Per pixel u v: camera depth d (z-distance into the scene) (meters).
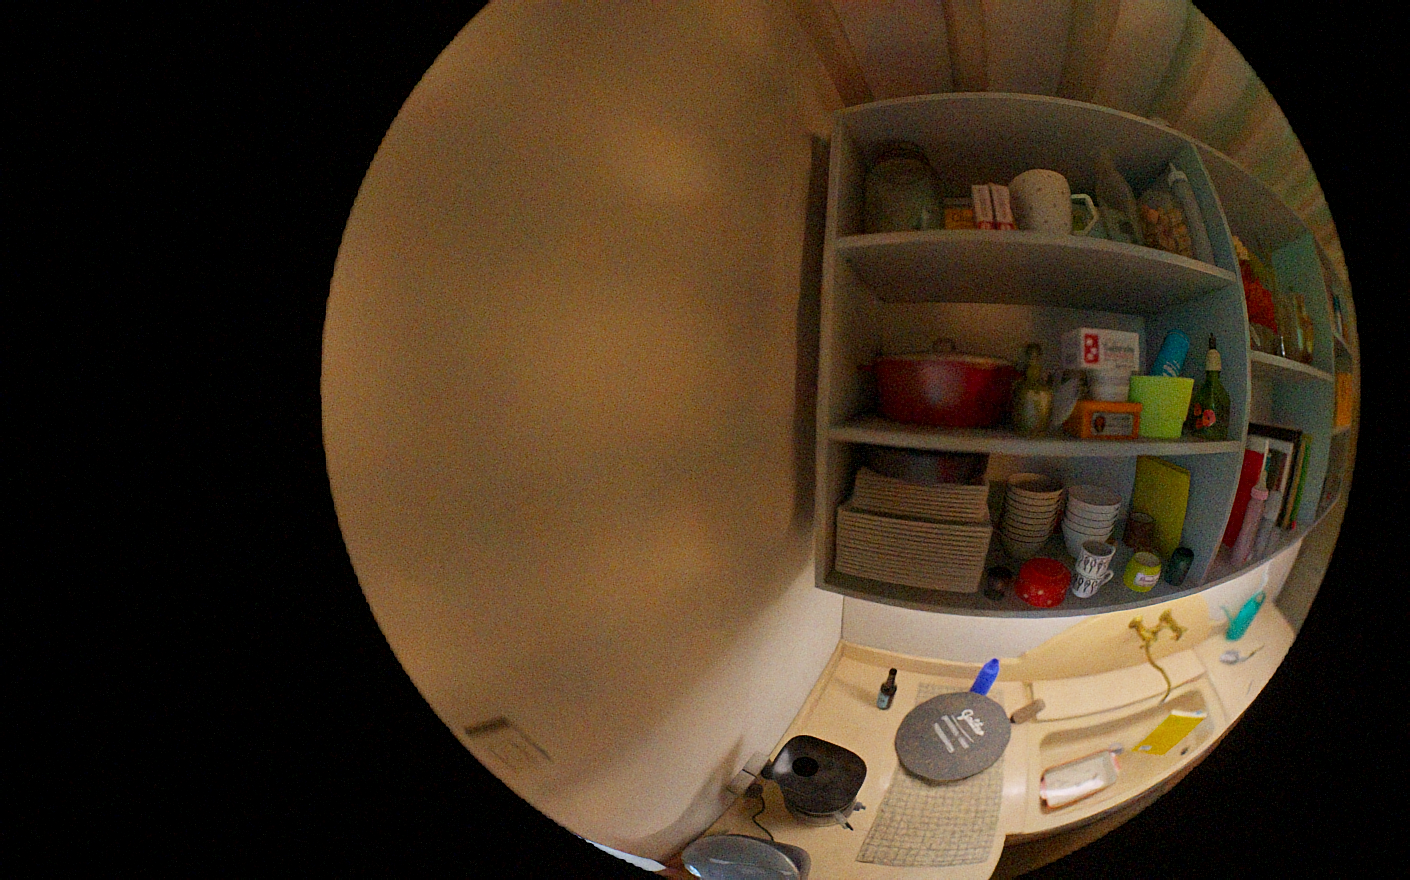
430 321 0.050
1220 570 0.162
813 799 0.160
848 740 0.434
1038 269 0.404
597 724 0.086
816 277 0.547
